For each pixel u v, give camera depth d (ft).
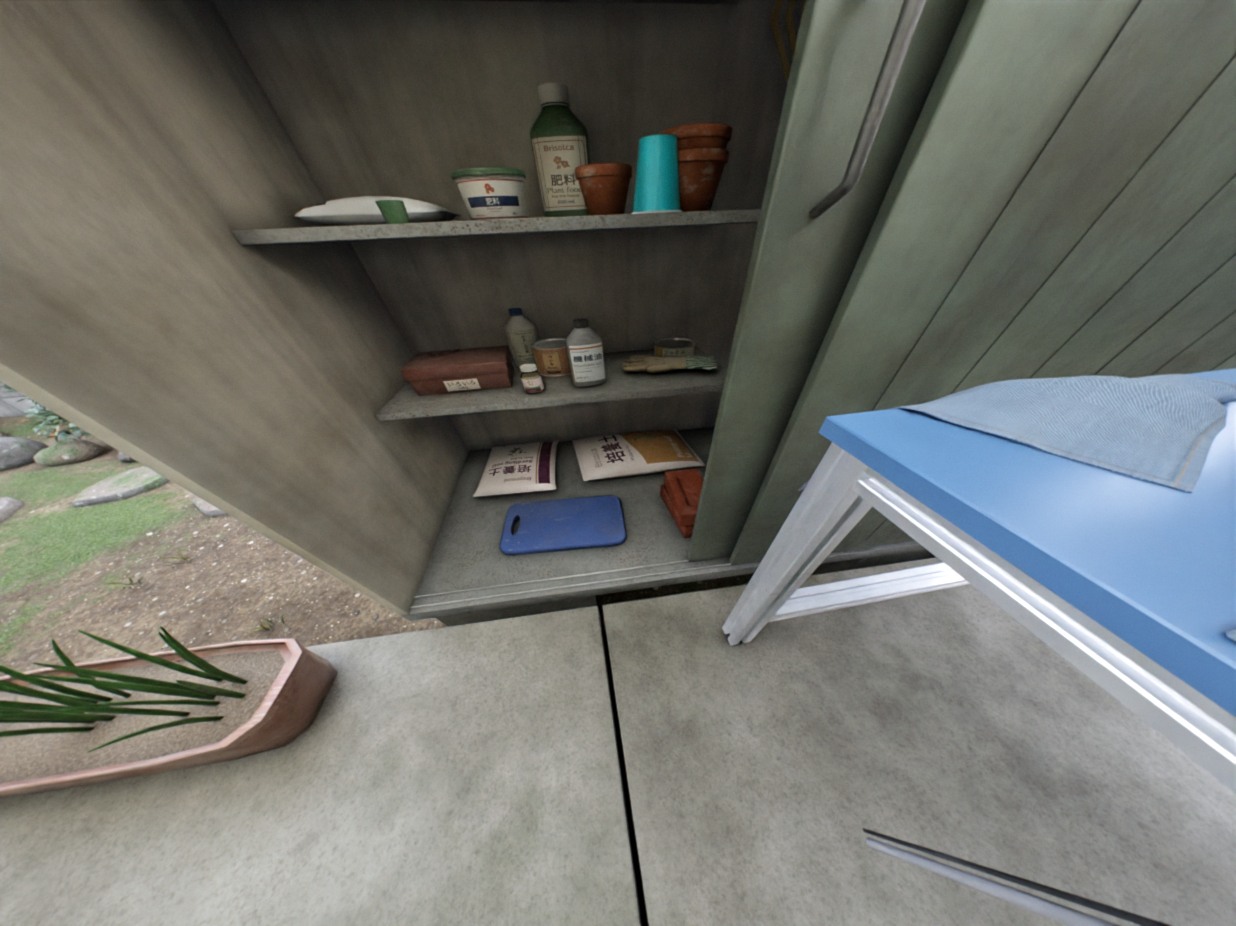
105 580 4.312
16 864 1.664
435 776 1.877
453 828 1.709
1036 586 0.606
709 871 1.563
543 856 1.620
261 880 1.592
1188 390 0.811
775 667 2.274
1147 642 0.470
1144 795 1.712
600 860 1.603
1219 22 0.777
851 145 0.922
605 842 1.650
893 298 1.182
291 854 1.657
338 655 2.452
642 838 1.656
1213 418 0.801
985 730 1.953
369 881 1.577
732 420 1.646
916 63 0.822
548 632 2.534
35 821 1.789
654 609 2.655
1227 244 1.204
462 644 2.484
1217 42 0.802
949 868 0.749
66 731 1.693
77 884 1.604
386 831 1.709
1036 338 1.407
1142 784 1.745
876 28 0.771
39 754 1.697
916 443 0.835
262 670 1.996
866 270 1.096
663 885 1.535
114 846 1.702
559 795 1.795
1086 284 1.247
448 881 1.568
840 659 2.300
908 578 2.131
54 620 3.863
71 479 6.306
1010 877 0.623
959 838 1.617
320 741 2.030
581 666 2.326
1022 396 0.927
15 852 1.698
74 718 1.677
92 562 4.574
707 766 1.869
